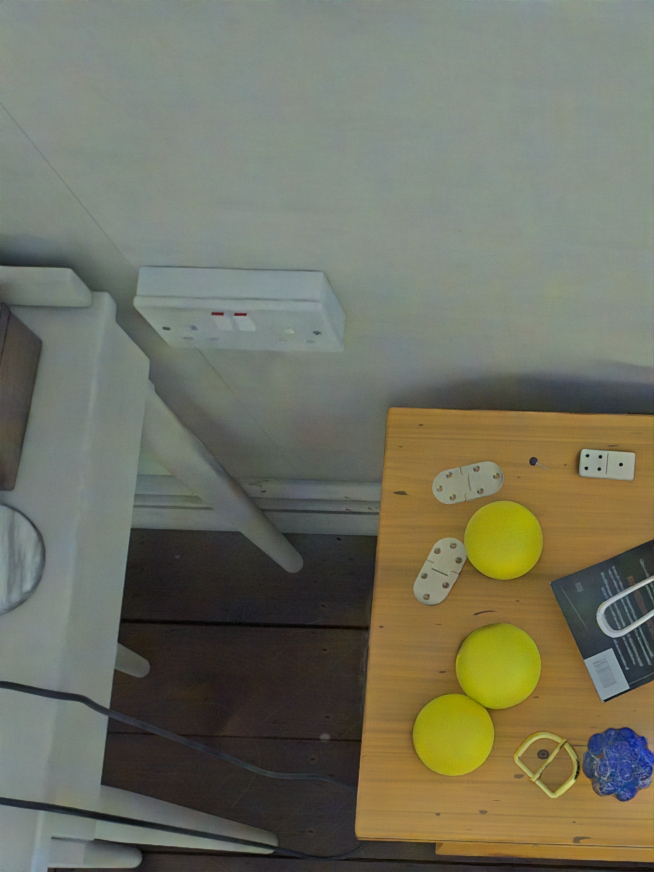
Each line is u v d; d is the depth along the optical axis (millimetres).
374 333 1242
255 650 1807
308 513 1744
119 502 1178
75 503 1071
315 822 1758
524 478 1268
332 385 1371
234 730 1785
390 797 1205
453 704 1169
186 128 921
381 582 1247
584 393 1368
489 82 858
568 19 794
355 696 1793
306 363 1317
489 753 1213
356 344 1268
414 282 1137
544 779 1208
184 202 1019
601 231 1041
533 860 1746
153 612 1819
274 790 1767
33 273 1064
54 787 1039
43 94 888
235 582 1827
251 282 1119
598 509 1261
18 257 1117
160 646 1809
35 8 801
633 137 913
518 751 1206
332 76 857
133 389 1201
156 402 1261
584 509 1261
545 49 823
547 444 1275
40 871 1019
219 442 1554
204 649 1808
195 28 815
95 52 841
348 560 1833
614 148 927
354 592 1823
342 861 1748
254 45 829
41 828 1020
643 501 1262
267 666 1802
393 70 849
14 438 1061
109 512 1157
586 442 1275
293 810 1762
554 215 1019
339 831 1755
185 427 1344
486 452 1273
